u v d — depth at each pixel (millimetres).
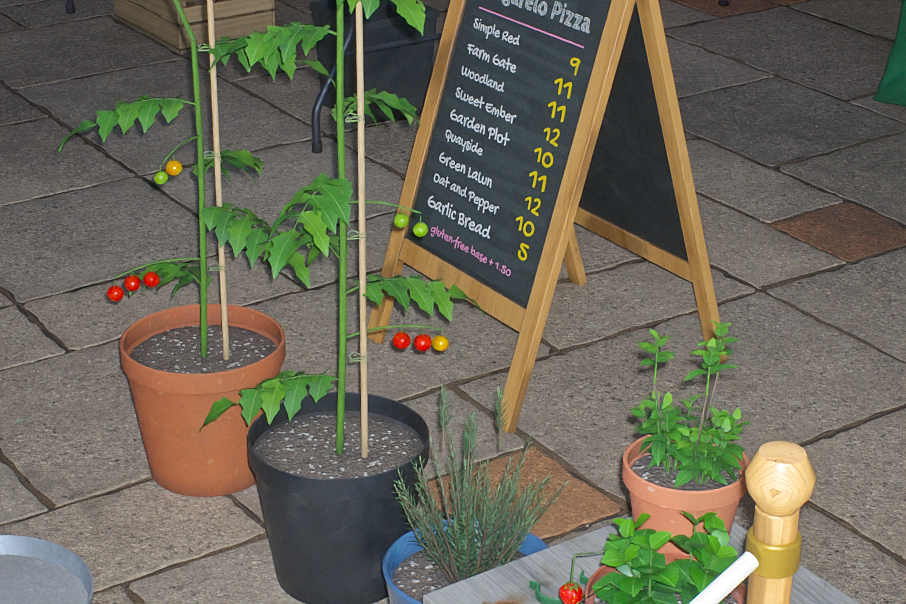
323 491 3010
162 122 5434
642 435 3729
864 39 6281
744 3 6676
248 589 3211
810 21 6473
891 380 3960
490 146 3807
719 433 2428
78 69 5890
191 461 3440
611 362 4027
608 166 3997
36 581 2788
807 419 3796
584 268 4489
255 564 3283
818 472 3601
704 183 5019
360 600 3152
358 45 2836
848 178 5068
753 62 6026
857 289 4392
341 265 3005
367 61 5326
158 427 3425
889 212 4844
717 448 2412
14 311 4234
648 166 3857
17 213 4776
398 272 4048
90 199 4870
